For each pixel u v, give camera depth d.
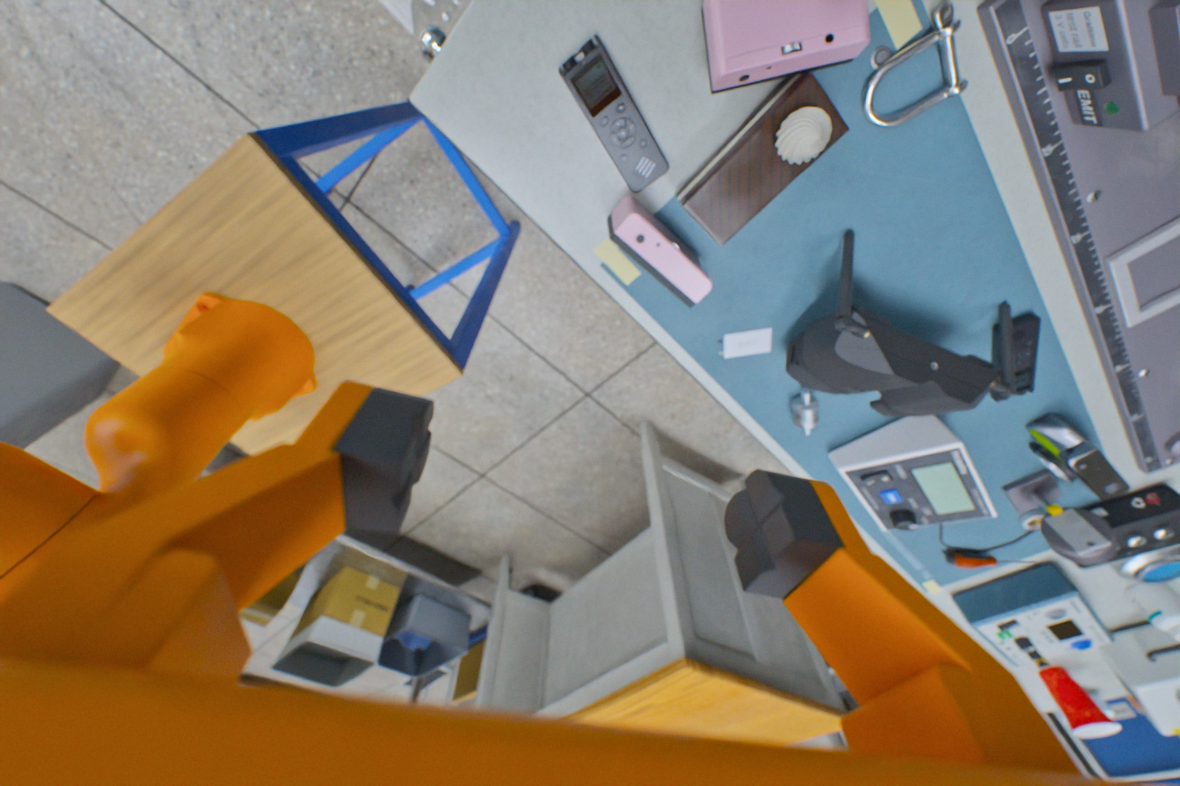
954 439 0.480
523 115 0.355
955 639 0.061
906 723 0.058
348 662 2.024
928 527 0.671
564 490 1.999
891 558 0.722
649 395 1.664
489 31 0.324
